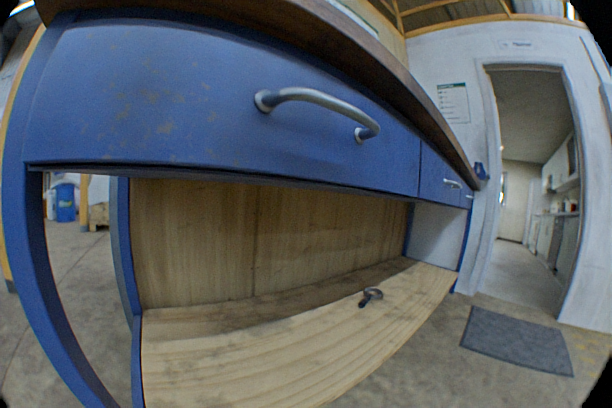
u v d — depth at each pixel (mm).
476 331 711
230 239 800
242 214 815
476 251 1162
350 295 938
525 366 291
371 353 522
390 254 1607
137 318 517
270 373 434
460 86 1149
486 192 1102
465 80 1093
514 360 371
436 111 314
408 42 1466
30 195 64
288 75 164
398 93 255
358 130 223
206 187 715
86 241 1403
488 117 996
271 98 144
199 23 120
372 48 178
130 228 538
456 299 1134
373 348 546
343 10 946
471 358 534
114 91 87
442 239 1429
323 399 351
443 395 395
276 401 339
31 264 61
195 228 711
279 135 170
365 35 169
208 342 516
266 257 910
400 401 431
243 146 154
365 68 210
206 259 750
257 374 424
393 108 306
